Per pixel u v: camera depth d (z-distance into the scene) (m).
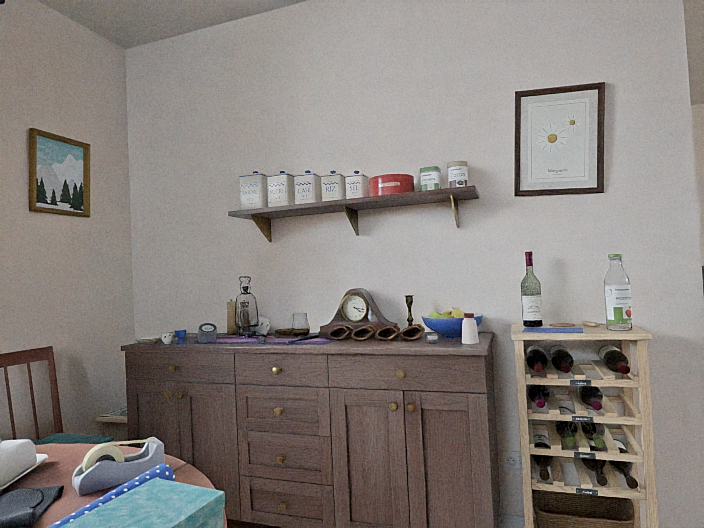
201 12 2.364
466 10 2.051
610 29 1.861
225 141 2.460
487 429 1.568
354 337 1.898
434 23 2.097
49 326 2.172
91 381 2.368
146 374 2.049
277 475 1.830
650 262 1.807
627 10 1.842
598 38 1.875
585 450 1.596
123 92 2.666
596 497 1.809
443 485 1.623
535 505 1.727
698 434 1.749
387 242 2.160
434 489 1.633
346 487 1.733
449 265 2.064
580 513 1.821
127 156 2.670
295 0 2.301
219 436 1.930
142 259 2.636
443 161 2.078
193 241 2.521
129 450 1.031
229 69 2.456
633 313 1.824
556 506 1.851
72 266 2.301
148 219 2.625
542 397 1.667
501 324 1.988
